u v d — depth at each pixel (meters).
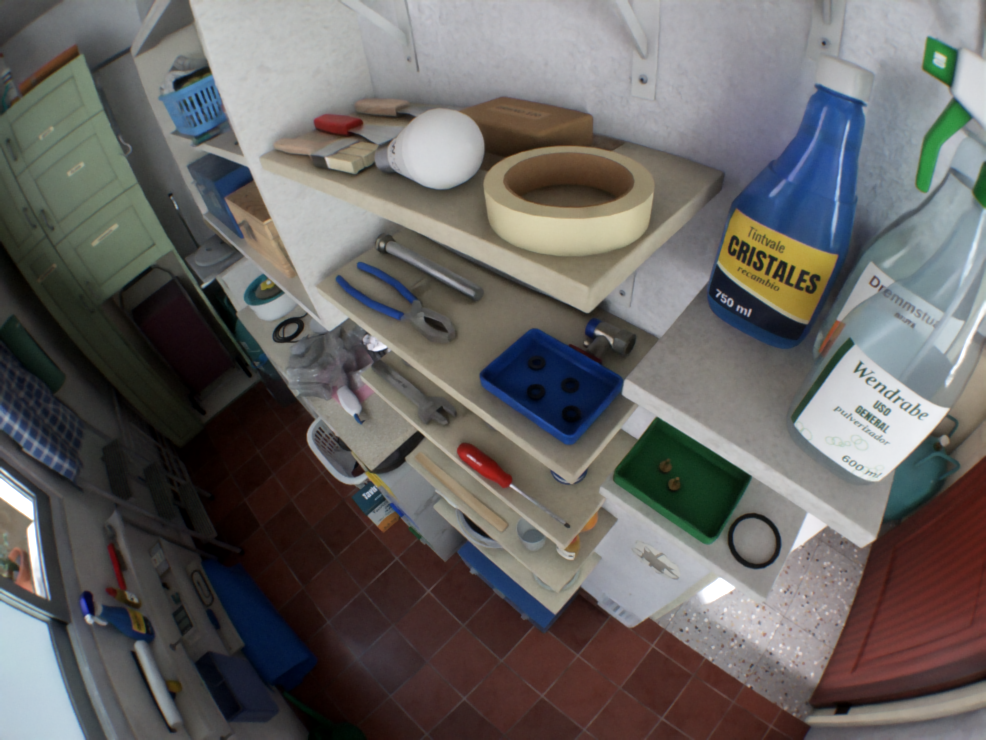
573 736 1.204
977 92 0.064
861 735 0.737
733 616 1.392
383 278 0.573
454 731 1.247
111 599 0.818
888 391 0.163
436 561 1.673
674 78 0.268
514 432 0.410
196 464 2.063
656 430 0.448
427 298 0.547
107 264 1.401
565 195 0.275
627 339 0.436
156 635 0.831
